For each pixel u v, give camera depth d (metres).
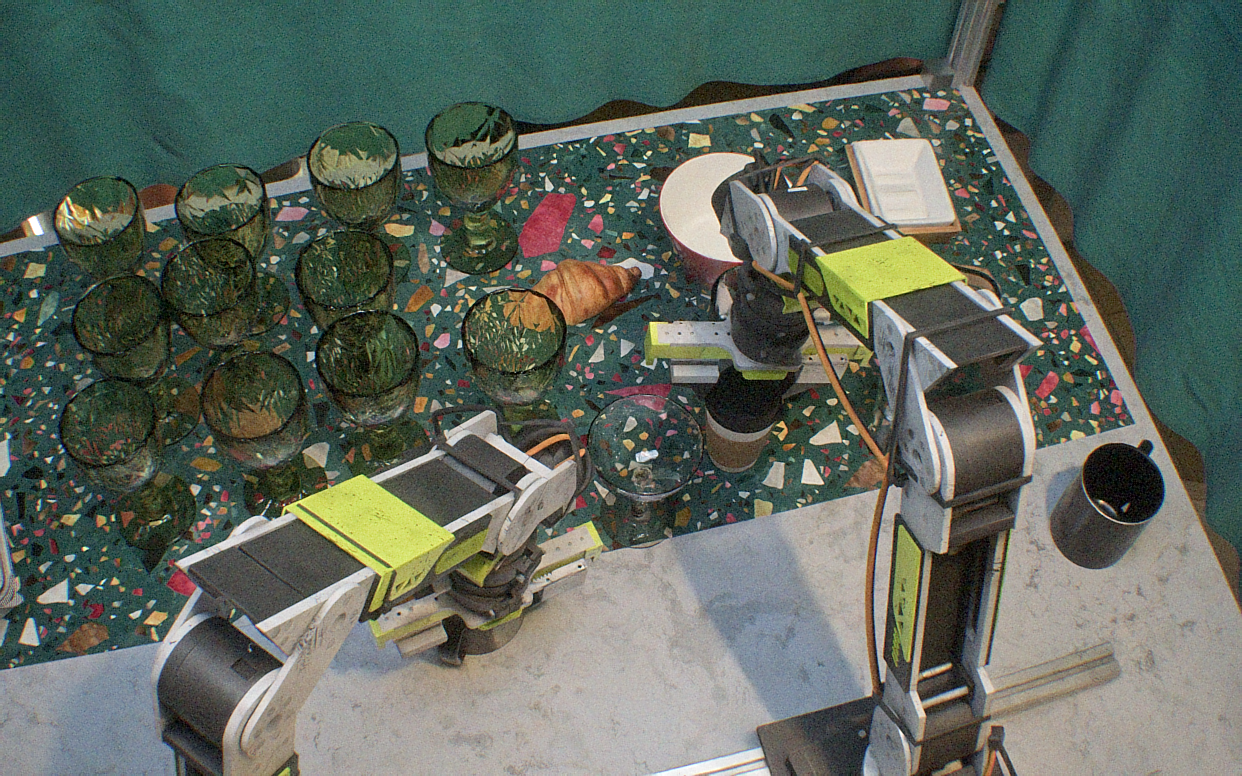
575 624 1.137
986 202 1.408
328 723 1.080
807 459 1.229
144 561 1.150
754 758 1.045
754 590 1.159
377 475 0.783
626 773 1.066
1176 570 1.175
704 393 1.137
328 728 1.077
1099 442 1.250
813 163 0.994
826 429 1.247
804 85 1.762
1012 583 1.167
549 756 1.072
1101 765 1.071
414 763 1.064
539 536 1.179
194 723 0.647
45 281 1.316
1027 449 0.744
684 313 1.314
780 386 1.159
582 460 0.936
